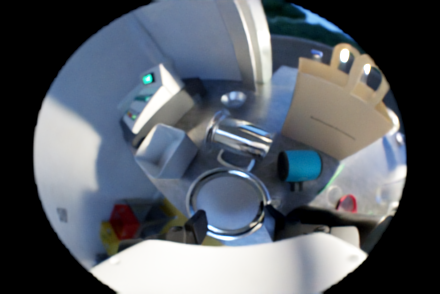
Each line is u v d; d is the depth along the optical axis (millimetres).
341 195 146
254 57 246
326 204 155
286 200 195
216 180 146
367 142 77
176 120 380
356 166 149
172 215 1194
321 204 161
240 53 205
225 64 345
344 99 70
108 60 193
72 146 265
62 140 180
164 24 130
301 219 117
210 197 139
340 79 87
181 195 267
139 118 267
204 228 88
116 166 641
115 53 190
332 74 92
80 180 357
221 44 237
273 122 278
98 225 502
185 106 373
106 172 571
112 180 639
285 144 245
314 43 326
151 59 408
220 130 200
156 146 307
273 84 346
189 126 359
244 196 128
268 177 228
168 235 51
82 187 375
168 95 300
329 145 170
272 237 61
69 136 226
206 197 140
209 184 146
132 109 328
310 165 138
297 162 147
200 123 350
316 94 101
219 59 326
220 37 201
